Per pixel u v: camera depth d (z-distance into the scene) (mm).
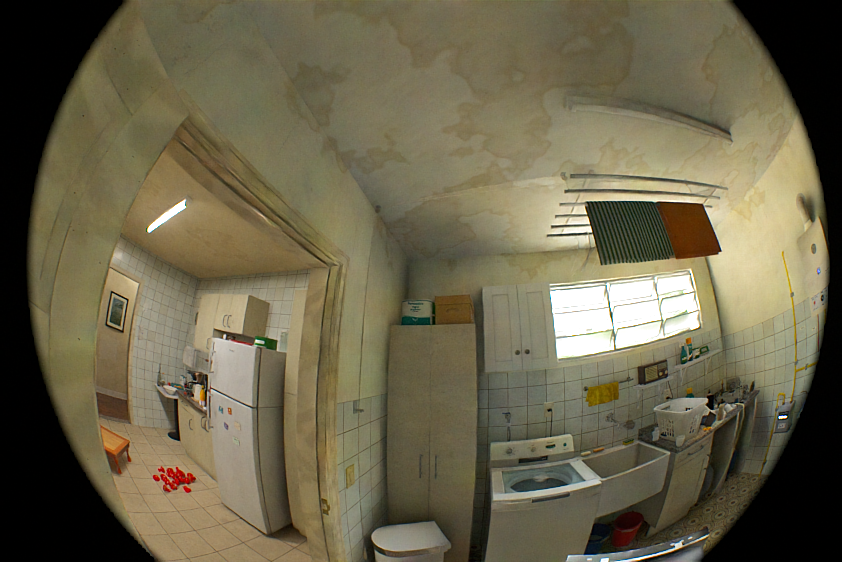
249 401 1276
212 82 358
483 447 1502
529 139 975
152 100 172
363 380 1176
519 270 2000
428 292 2097
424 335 1511
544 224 1622
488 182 1270
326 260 1012
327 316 978
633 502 635
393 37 580
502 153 1071
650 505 617
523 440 1396
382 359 1453
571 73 634
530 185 1266
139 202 1092
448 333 1485
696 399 868
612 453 1135
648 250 827
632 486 704
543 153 1041
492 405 1626
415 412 1328
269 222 704
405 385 1408
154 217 1337
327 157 990
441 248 2004
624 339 1611
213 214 1445
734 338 959
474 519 1229
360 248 1298
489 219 1601
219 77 375
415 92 795
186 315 2609
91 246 108
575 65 598
